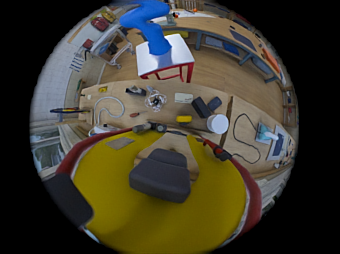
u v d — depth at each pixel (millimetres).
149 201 51
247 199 149
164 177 62
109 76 1582
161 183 54
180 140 467
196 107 384
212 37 763
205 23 412
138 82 503
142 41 1279
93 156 86
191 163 485
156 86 480
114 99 564
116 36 1084
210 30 447
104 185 51
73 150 63
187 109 456
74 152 62
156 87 481
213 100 404
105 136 170
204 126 445
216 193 60
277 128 222
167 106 480
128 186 63
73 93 977
